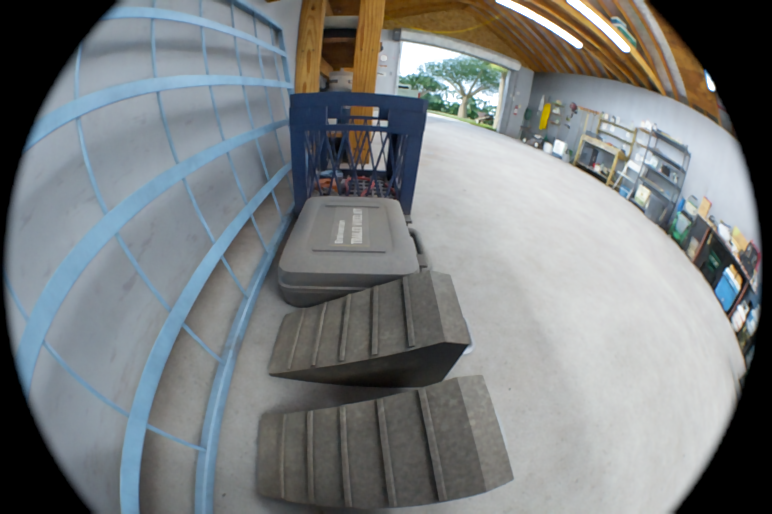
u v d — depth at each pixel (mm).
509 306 360
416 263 307
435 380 235
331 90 726
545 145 4501
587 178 2668
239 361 243
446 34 4277
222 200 372
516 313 348
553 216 743
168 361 214
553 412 214
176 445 138
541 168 1747
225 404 198
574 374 255
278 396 221
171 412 165
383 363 204
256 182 522
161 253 217
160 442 130
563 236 616
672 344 267
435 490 103
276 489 129
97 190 69
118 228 95
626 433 155
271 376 238
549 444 181
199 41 148
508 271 435
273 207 553
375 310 234
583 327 328
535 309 358
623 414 182
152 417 148
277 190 642
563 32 1602
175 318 156
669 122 1157
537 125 5511
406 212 515
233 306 306
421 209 605
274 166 635
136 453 60
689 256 1353
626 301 396
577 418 200
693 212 1145
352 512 135
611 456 137
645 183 2273
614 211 1253
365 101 351
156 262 208
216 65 221
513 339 308
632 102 1920
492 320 334
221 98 279
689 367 189
